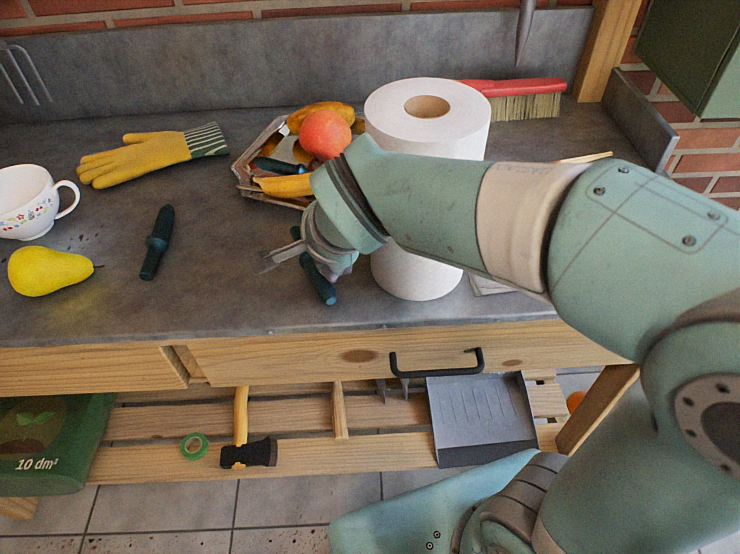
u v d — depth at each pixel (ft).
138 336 1.867
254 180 2.346
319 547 3.895
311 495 4.173
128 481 3.500
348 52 2.761
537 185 0.676
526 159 2.560
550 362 2.273
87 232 2.269
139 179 2.538
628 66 3.015
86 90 2.846
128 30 2.601
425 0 2.667
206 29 2.619
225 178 2.519
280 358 2.125
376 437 3.672
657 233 0.553
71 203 2.421
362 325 1.879
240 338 1.920
